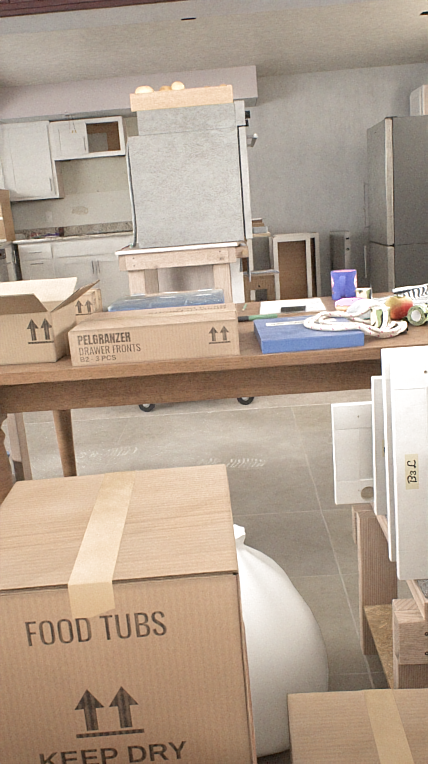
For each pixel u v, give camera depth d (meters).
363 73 7.273
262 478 2.887
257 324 1.912
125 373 1.691
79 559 0.799
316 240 7.384
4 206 7.123
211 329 1.683
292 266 7.415
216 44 5.687
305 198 7.602
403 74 7.266
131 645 0.766
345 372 1.791
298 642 1.375
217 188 3.656
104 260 7.177
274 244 7.070
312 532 2.384
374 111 7.363
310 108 7.372
